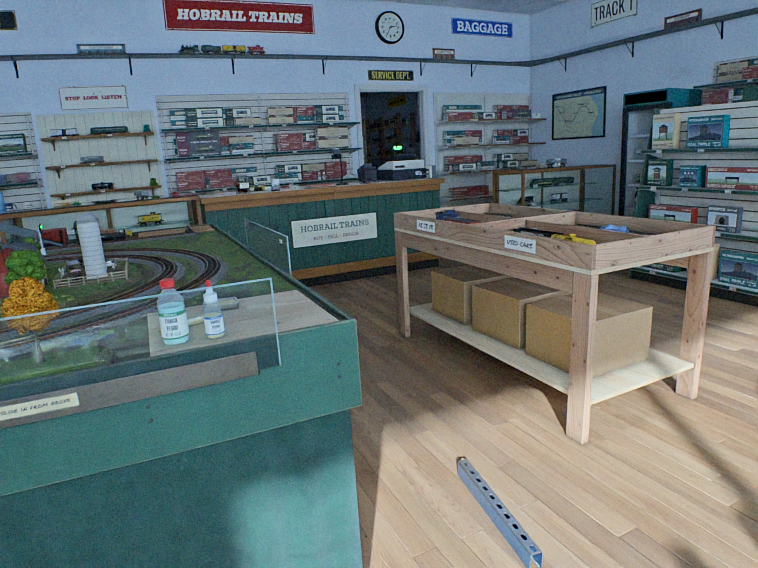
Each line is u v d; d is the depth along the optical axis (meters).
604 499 1.686
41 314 0.907
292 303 1.309
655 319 3.402
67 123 5.398
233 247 2.301
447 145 7.334
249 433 1.079
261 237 4.514
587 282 1.866
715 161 3.852
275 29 6.127
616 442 2.013
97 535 1.009
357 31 6.564
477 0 6.782
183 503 1.073
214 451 1.076
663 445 1.965
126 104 5.614
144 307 1.325
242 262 1.931
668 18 5.639
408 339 3.317
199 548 1.112
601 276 4.616
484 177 7.843
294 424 1.145
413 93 11.134
